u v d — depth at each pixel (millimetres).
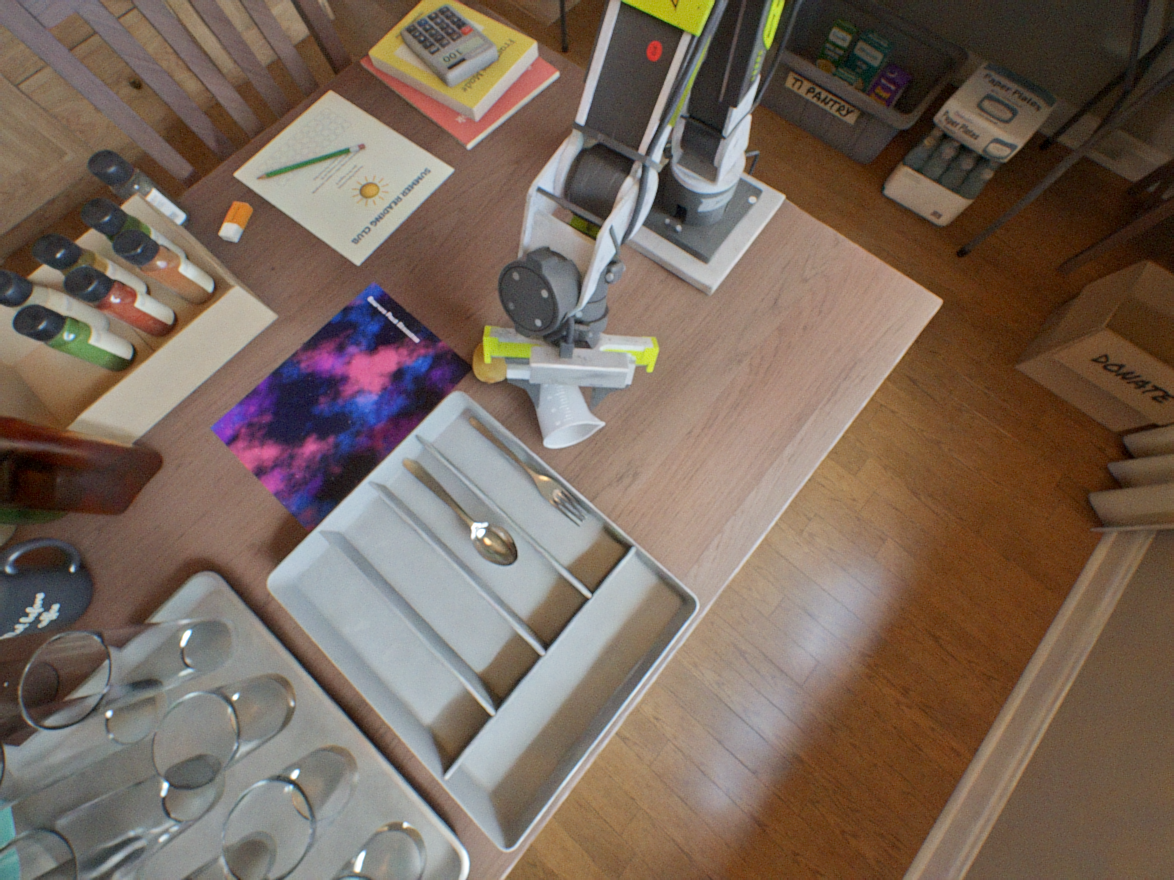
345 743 486
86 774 484
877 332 600
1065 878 844
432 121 710
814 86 1474
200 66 736
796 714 1146
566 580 522
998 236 1497
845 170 1579
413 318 620
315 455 572
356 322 620
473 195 671
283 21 1693
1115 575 1152
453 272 638
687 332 606
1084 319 1207
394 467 544
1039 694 1100
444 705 491
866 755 1119
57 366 606
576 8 1811
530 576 524
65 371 603
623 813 1098
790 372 588
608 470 559
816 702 1152
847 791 1100
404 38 704
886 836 1075
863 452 1318
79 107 1443
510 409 583
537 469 557
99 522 556
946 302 1438
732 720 1145
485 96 683
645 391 585
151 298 586
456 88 687
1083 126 1530
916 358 1390
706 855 1073
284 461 571
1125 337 1345
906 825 1080
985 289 1447
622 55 293
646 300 620
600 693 491
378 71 729
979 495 1278
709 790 1107
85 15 624
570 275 348
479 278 634
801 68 1443
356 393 593
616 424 574
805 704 1151
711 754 1127
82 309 584
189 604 523
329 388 595
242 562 540
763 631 1198
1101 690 1009
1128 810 837
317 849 462
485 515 544
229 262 650
